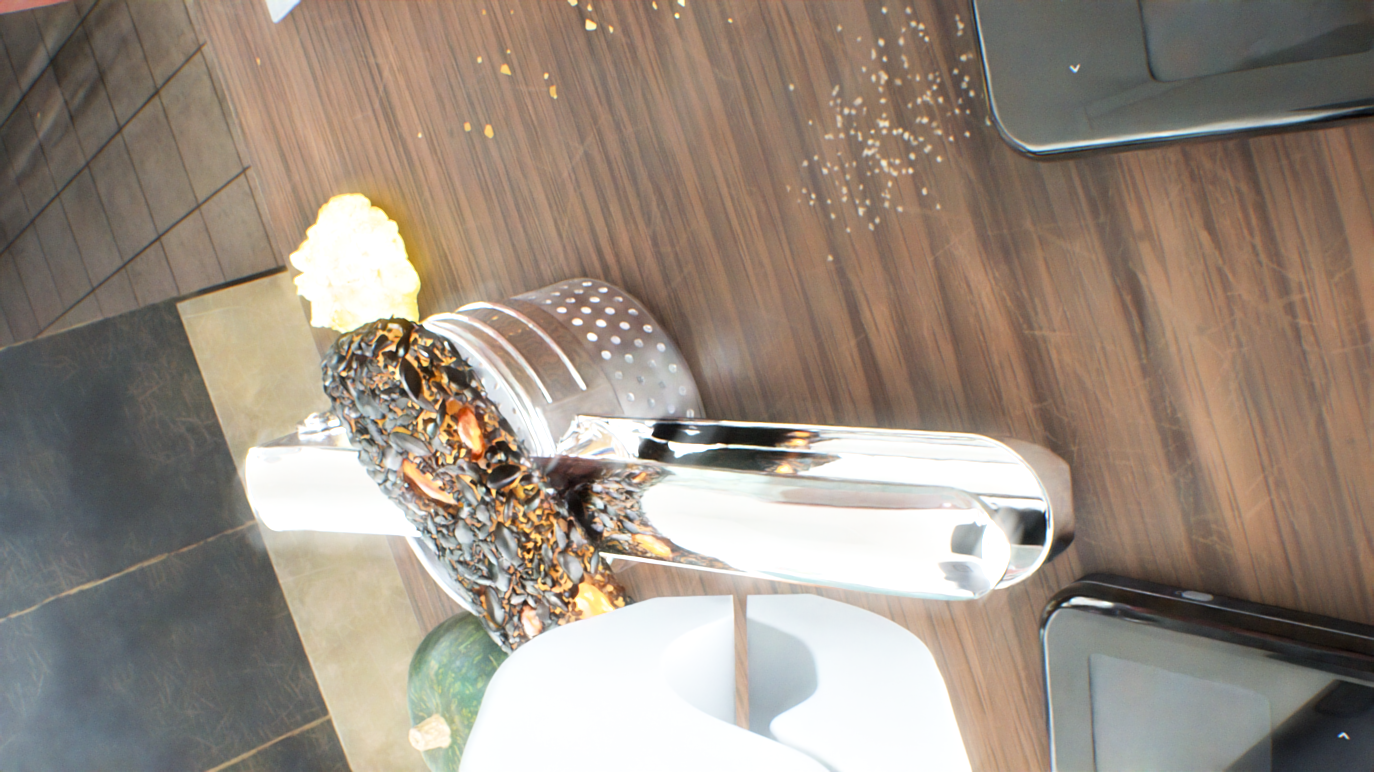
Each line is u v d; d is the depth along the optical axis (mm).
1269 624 321
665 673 229
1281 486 318
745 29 386
